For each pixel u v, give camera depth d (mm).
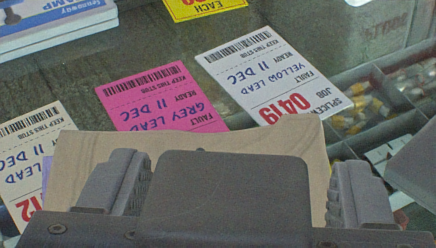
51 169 430
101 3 521
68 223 176
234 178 152
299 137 441
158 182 150
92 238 170
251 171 155
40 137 456
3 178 433
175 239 133
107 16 520
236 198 144
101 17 518
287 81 493
